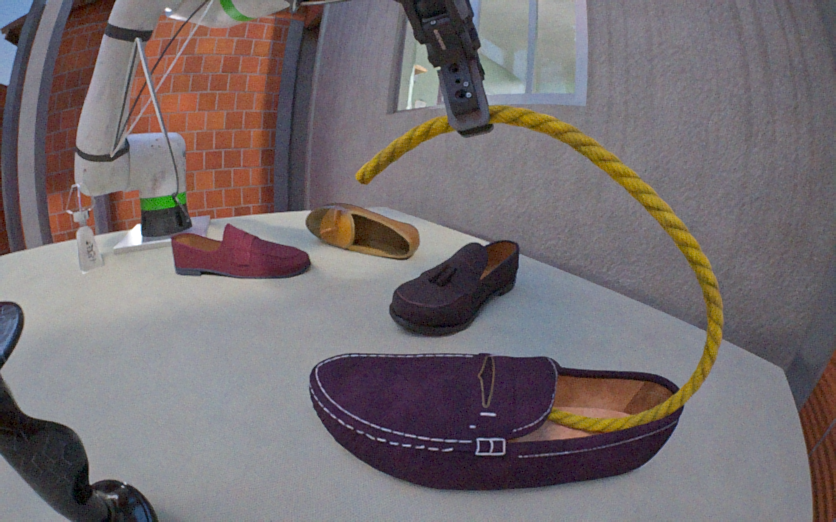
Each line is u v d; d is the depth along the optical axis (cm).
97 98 22.5
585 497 12.7
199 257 37.5
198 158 219.6
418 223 89.1
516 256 44.1
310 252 54.9
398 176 133.7
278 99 251.1
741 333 36.7
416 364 19.1
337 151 182.6
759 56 19.4
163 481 9.6
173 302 30.0
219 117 219.1
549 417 17.9
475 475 12.4
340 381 18.0
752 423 12.5
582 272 73.4
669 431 11.7
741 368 21.9
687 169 45.9
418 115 116.6
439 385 16.3
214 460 13.0
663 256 54.4
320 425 18.6
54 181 110.1
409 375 17.8
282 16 220.6
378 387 17.0
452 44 11.7
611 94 56.8
